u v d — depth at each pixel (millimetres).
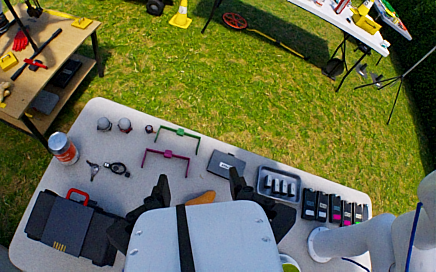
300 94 2129
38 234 364
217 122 1714
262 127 1790
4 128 1227
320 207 737
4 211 1009
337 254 570
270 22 2665
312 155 1809
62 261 476
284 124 1883
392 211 1769
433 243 272
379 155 2058
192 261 105
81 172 605
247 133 1738
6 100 850
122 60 1767
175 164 699
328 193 794
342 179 1778
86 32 1175
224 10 2523
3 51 962
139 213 183
